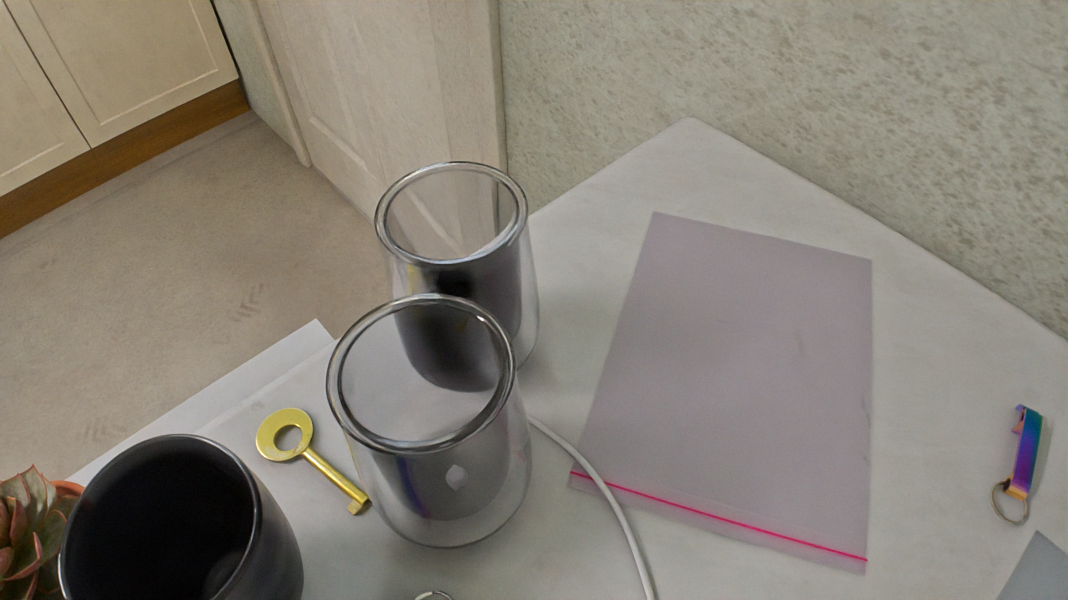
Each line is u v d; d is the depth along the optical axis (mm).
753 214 461
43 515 245
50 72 1520
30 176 1634
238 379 404
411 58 1004
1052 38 334
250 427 362
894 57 423
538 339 396
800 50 479
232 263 1610
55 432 1303
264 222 1704
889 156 468
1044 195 388
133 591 250
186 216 1734
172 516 277
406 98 1101
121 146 1823
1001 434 340
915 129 440
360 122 1338
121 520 251
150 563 267
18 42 1422
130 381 1386
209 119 1975
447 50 898
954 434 342
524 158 892
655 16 573
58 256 1655
